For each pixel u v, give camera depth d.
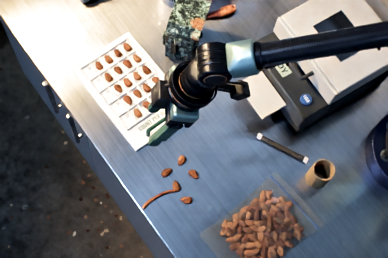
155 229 1.236
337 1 1.269
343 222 1.258
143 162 1.281
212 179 1.276
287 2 1.425
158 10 1.403
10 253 2.100
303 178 1.285
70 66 1.346
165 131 0.980
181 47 1.293
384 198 1.279
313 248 1.238
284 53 0.818
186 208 1.253
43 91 1.960
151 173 1.274
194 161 1.287
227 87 0.937
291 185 1.279
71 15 1.388
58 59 1.350
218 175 1.279
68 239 2.125
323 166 1.268
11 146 2.227
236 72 0.832
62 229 2.136
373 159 1.265
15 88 2.303
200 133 1.308
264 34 1.395
